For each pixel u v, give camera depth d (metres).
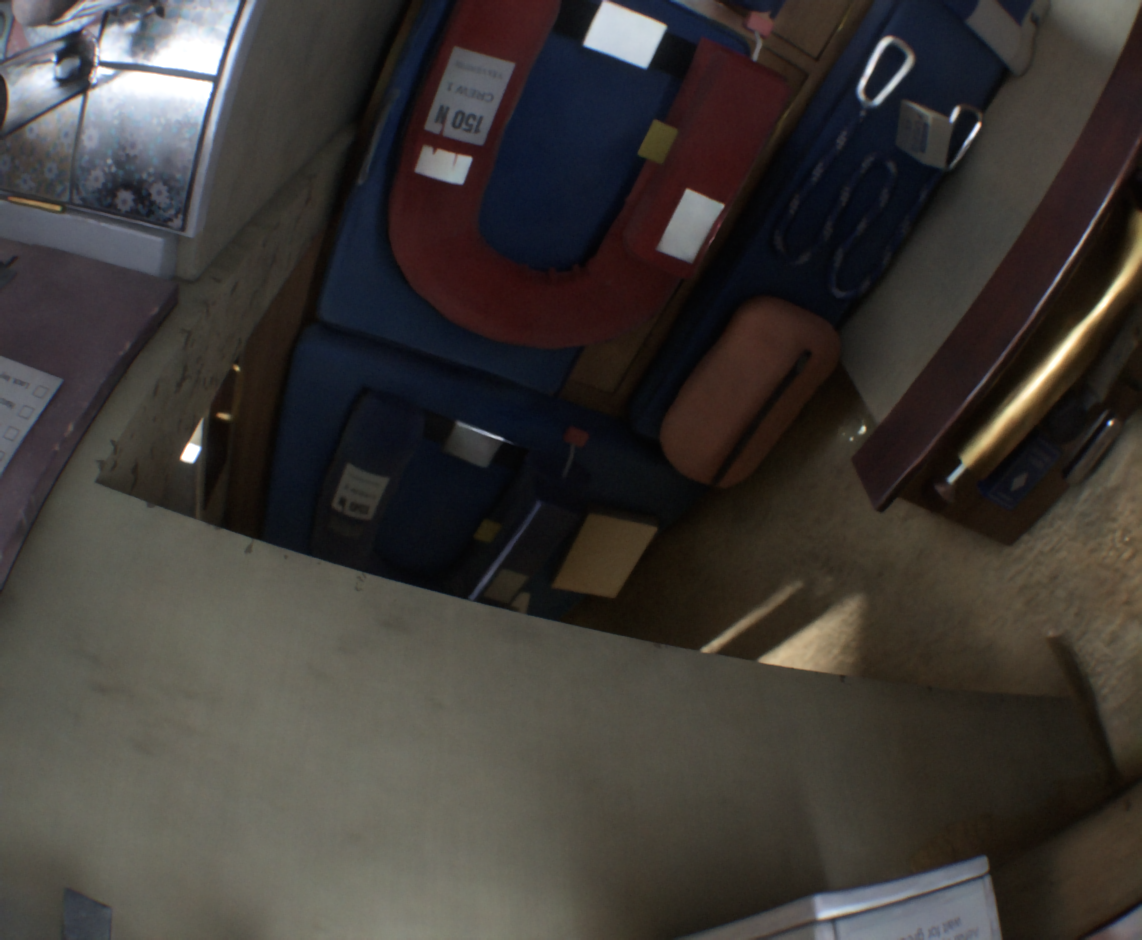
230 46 0.256
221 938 0.149
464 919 0.198
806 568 0.922
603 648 0.323
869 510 0.856
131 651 0.208
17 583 0.193
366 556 0.983
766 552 0.977
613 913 0.222
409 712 0.254
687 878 0.246
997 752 0.392
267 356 0.871
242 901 0.165
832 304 0.778
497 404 0.869
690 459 0.834
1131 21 0.322
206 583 0.248
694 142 0.549
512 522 0.889
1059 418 0.473
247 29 0.253
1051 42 0.465
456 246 0.655
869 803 0.314
